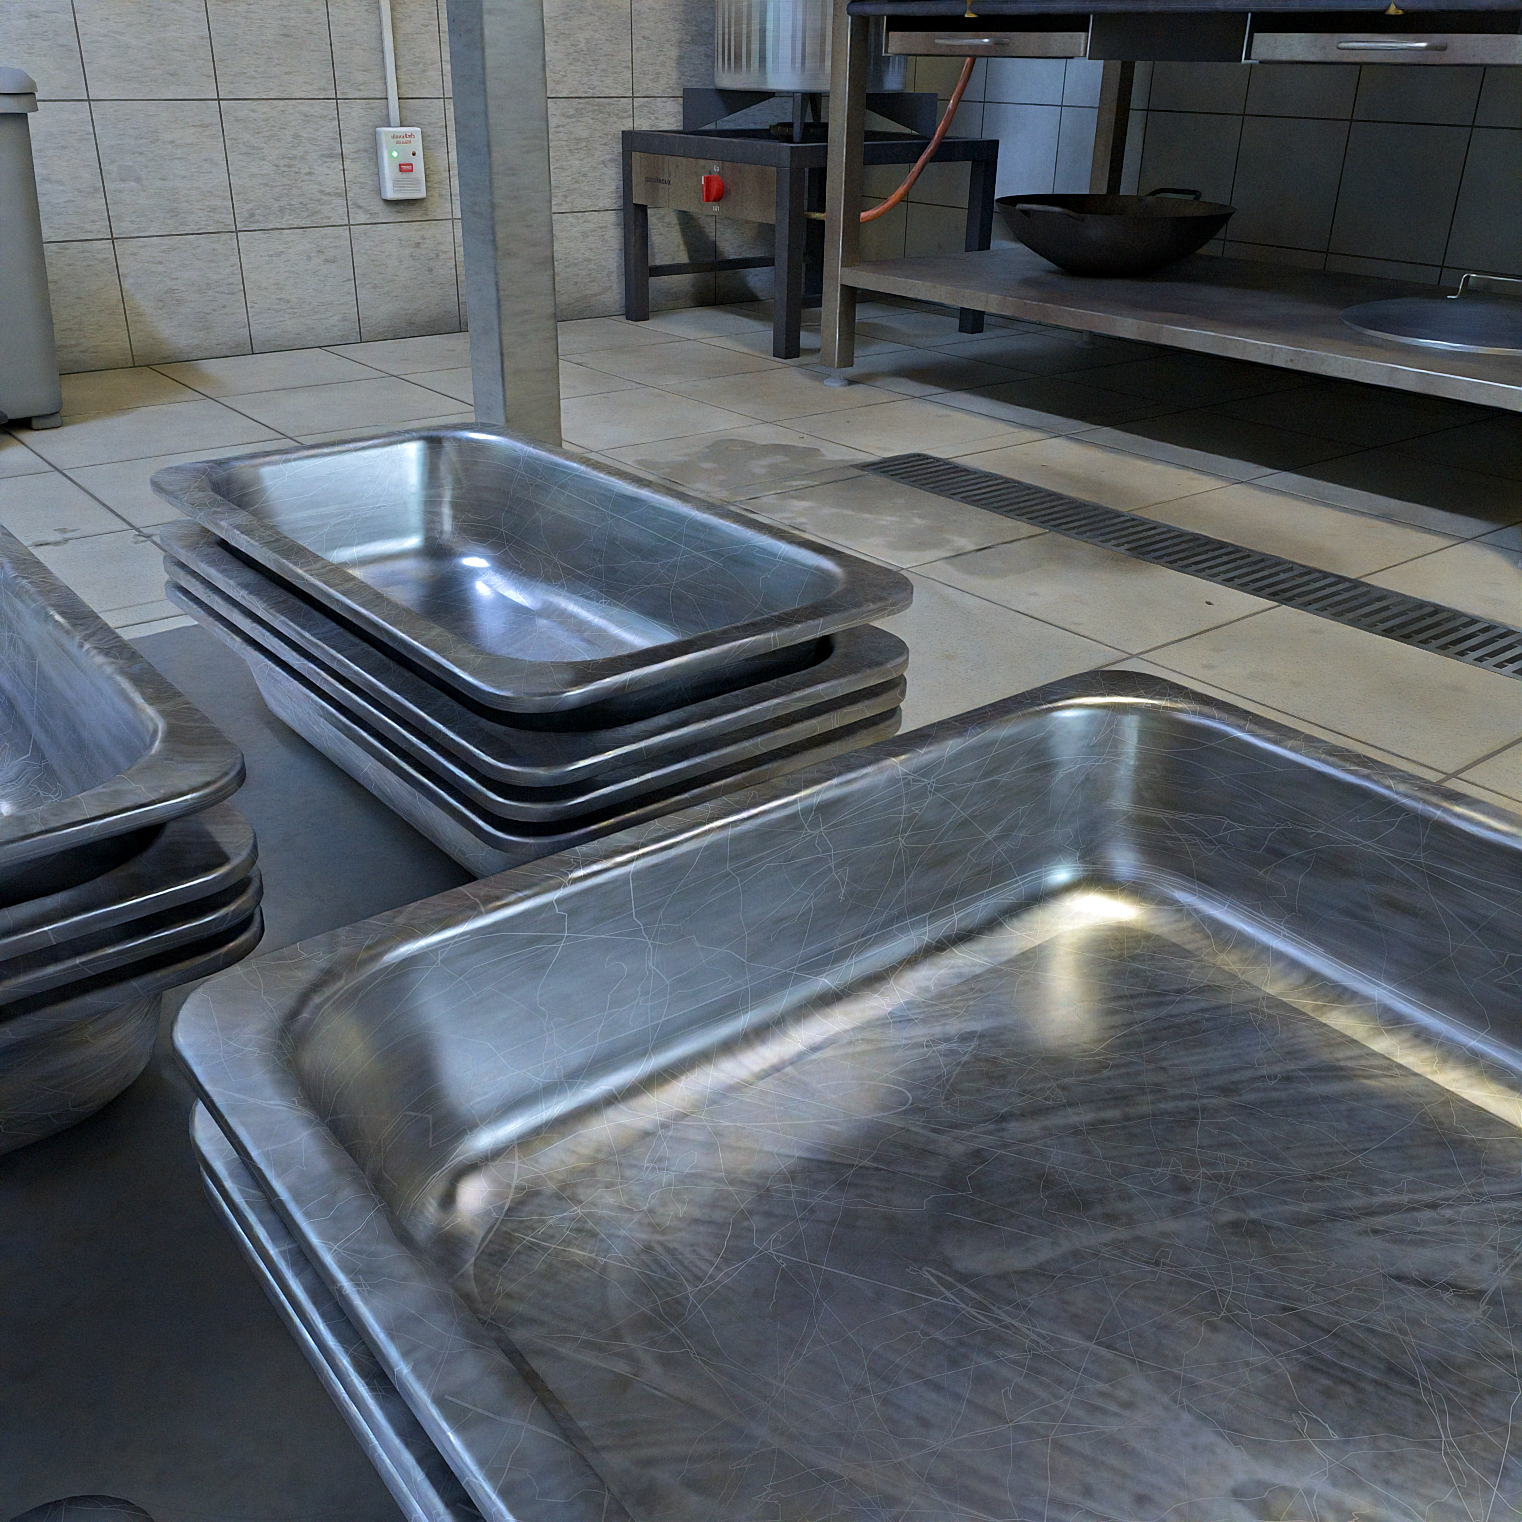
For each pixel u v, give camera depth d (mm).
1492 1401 297
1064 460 1931
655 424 2078
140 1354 348
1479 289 2214
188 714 409
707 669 485
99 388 2233
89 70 2191
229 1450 325
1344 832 418
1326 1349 308
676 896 375
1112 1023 411
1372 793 411
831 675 506
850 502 1733
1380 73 2244
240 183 2383
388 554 707
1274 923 437
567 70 2665
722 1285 321
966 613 1396
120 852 392
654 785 464
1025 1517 272
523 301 790
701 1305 316
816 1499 274
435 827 542
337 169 2472
